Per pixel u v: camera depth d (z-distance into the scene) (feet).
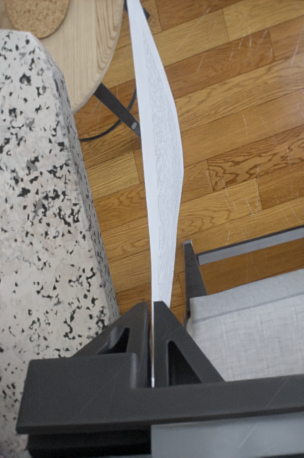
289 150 3.690
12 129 0.841
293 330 1.693
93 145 3.837
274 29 3.582
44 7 1.744
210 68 3.669
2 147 0.847
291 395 0.299
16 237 0.866
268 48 3.605
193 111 3.725
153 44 0.868
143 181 3.836
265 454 0.280
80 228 0.852
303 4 3.535
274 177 3.729
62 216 0.852
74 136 0.904
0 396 0.913
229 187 3.774
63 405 0.314
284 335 1.699
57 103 0.832
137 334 0.415
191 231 3.850
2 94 0.834
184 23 3.643
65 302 0.873
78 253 0.858
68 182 0.843
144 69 0.706
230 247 3.173
